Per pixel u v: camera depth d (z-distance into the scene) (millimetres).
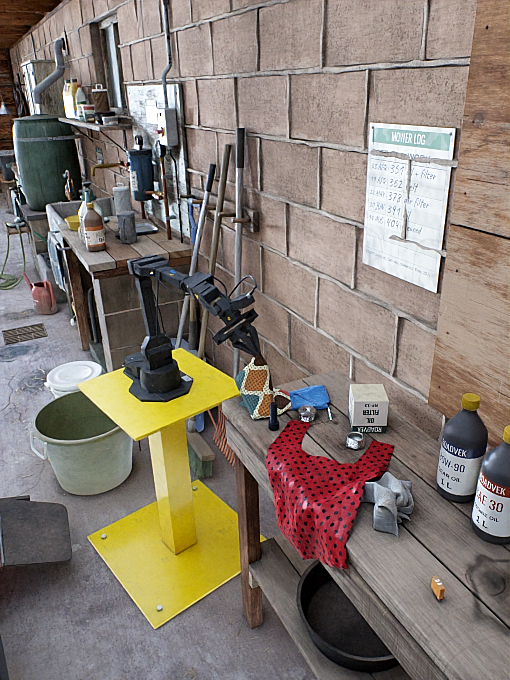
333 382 1623
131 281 2775
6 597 1964
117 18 3474
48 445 2320
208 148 2437
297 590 1498
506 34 973
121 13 3151
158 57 2757
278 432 1399
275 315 2186
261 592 1775
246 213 2166
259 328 2355
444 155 1227
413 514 1121
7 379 3459
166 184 3010
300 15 1606
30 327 4213
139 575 2024
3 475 2593
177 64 2549
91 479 2399
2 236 6892
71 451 2296
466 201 1136
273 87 1831
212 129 2328
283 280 2063
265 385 1453
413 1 1215
